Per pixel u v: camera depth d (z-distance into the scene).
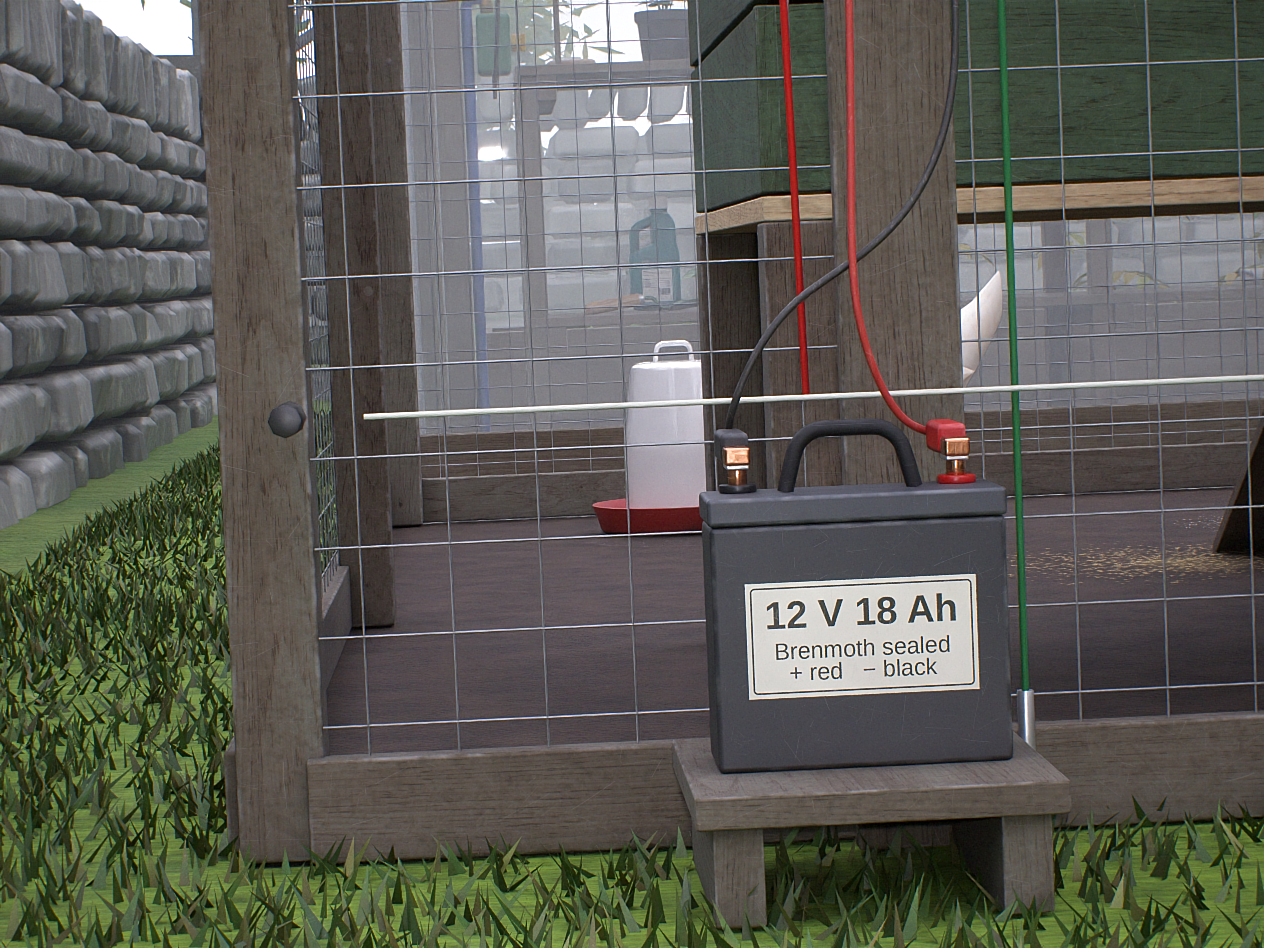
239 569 2.157
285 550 2.157
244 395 2.149
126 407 7.848
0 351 5.996
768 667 1.955
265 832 2.169
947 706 1.962
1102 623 3.391
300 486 2.155
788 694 1.957
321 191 3.603
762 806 1.878
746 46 2.635
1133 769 2.178
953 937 1.857
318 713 2.165
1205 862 2.049
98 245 8.297
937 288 2.104
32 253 6.558
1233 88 2.546
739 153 2.758
